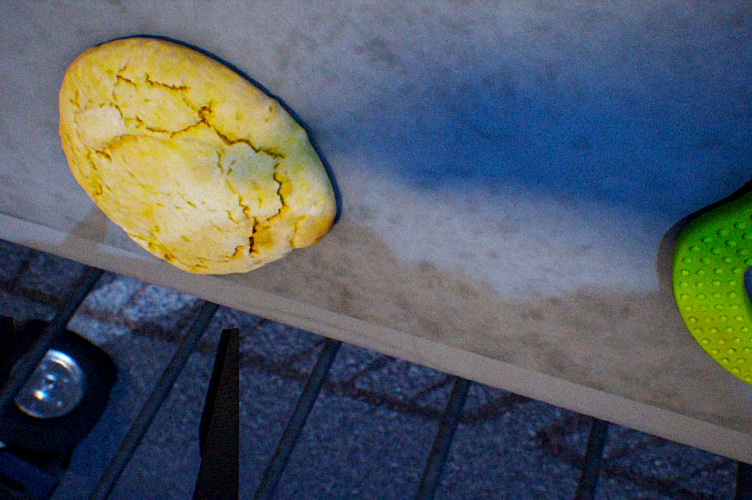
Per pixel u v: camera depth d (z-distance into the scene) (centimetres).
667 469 160.5
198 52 24.1
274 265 30.0
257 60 23.9
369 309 30.0
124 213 27.8
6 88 28.0
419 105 23.2
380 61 22.7
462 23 21.1
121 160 26.0
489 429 169.8
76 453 241.6
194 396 197.9
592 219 24.1
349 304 30.2
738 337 24.2
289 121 24.6
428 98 23.0
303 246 27.2
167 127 24.5
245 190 25.3
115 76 24.5
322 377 79.9
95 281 86.7
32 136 29.3
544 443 167.2
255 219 26.2
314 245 28.6
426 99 23.0
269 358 177.1
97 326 190.0
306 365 174.5
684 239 22.6
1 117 29.1
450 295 28.2
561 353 28.4
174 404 203.6
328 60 23.2
